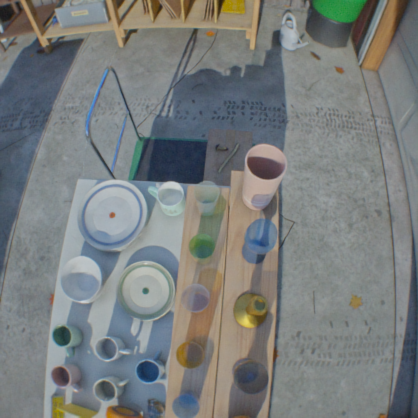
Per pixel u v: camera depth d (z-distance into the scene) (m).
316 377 1.576
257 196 0.819
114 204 1.156
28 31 2.512
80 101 2.340
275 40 2.556
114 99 2.328
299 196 1.991
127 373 0.966
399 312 1.684
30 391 1.546
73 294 0.998
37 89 2.431
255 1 2.033
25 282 1.813
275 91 2.318
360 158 2.089
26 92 2.429
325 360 1.611
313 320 1.704
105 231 1.118
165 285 1.052
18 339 1.672
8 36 2.522
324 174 2.046
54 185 2.065
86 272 1.055
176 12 2.331
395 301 1.716
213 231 1.022
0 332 1.684
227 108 2.258
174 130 2.196
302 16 2.717
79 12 2.263
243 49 2.506
